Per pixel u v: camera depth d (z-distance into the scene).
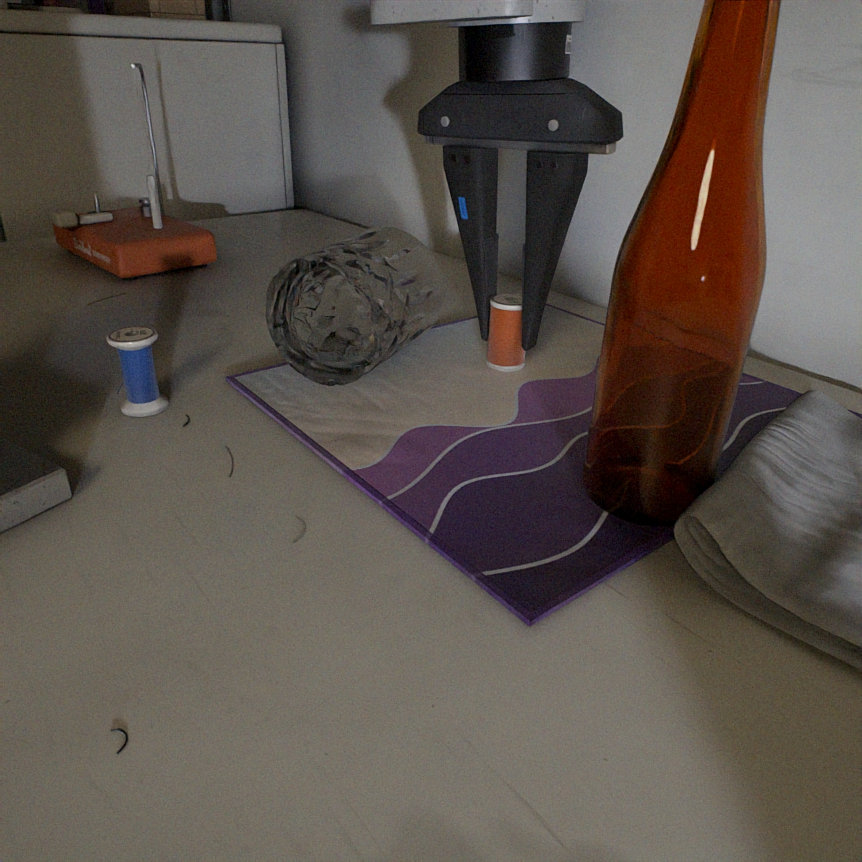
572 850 0.187
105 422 0.397
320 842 0.188
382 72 0.789
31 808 0.194
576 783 0.205
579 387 0.448
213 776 0.204
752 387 0.455
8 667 0.238
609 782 0.205
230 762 0.208
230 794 0.199
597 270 0.626
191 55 0.840
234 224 0.871
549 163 0.389
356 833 0.190
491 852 0.186
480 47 0.366
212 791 0.200
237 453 0.370
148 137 0.846
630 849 0.188
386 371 0.464
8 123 0.755
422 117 0.427
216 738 0.215
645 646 0.254
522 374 0.465
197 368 0.469
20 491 0.305
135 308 0.575
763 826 0.195
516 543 0.301
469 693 0.233
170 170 0.876
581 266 0.639
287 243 0.789
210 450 0.372
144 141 0.845
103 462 0.358
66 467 0.353
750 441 0.362
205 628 0.256
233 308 0.581
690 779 0.207
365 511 0.325
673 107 0.528
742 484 0.305
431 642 0.253
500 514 0.320
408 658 0.246
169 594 0.272
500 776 0.206
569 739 0.218
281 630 0.256
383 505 0.326
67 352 0.488
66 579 0.278
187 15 0.888
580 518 0.319
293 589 0.276
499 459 0.364
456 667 0.243
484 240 0.440
